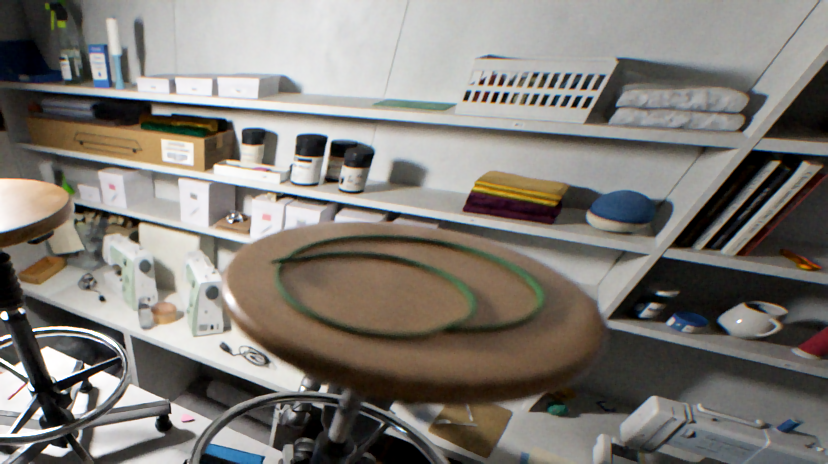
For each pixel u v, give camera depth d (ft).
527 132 4.276
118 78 5.573
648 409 3.957
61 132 6.585
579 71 3.342
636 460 4.267
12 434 2.546
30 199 2.197
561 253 4.737
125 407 3.544
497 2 3.850
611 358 5.106
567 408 5.124
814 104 3.293
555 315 1.059
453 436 4.916
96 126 6.165
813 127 3.299
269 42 5.004
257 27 4.976
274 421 6.206
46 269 8.312
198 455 2.104
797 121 3.381
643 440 3.995
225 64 5.414
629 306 4.394
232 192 6.313
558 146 4.217
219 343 6.413
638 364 4.993
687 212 3.448
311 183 5.070
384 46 4.464
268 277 1.233
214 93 5.087
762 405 4.604
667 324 4.113
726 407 4.789
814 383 4.272
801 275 3.328
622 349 4.987
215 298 6.023
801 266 3.326
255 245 1.404
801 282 3.900
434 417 5.177
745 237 3.423
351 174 4.719
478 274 1.246
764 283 4.031
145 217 6.661
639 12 3.468
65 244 7.898
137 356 7.296
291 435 7.565
